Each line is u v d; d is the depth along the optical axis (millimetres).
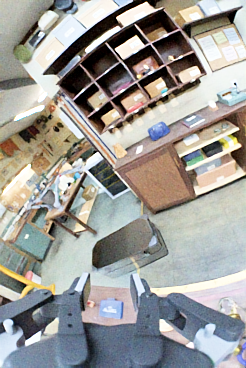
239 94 832
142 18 589
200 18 510
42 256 2571
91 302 448
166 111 1324
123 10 588
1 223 2486
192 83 1069
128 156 1434
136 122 1452
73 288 87
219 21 552
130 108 1172
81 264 1921
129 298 406
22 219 2930
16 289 2005
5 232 2485
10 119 2495
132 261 1270
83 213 2576
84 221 2395
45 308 58
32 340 144
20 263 2446
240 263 785
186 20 563
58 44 785
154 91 1137
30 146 4033
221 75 947
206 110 1125
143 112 1351
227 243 991
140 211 2058
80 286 86
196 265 1043
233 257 866
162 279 1133
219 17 501
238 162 1321
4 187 2732
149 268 1308
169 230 1521
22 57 910
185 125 1142
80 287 85
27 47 895
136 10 560
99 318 384
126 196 2561
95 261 1374
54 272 2113
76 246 2341
